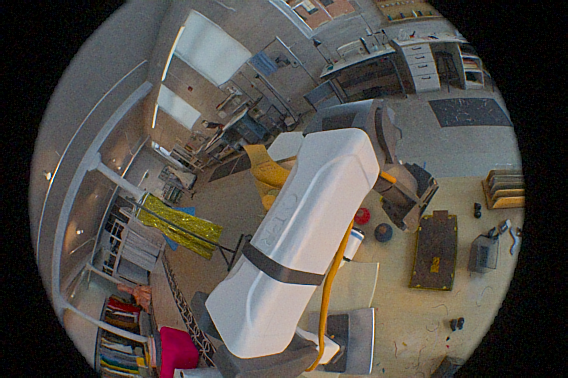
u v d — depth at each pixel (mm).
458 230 254
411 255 343
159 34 1666
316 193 103
